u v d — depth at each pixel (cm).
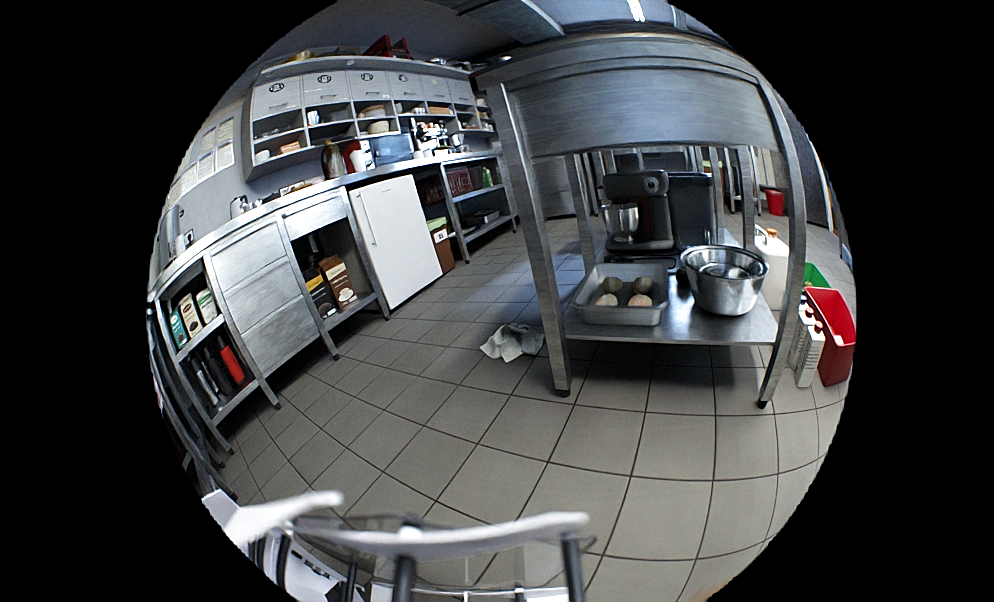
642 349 92.8
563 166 283.2
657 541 37.5
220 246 77.3
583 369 92.7
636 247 116.7
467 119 302.6
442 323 149.1
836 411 26.8
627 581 31.5
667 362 83.3
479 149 354.3
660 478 51.1
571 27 216.4
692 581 23.5
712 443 52.5
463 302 167.7
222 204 110.3
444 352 123.2
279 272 109.3
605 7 145.8
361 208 149.7
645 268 90.1
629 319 71.2
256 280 98.6
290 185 155.6
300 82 113.2
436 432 82.4
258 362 99.5
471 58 287.8
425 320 157.8
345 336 166.8
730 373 68.8
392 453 77.0
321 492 64.0
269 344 105.3
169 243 57.0
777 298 80.3
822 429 29.7
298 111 126.1
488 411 86.2
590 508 50.4
